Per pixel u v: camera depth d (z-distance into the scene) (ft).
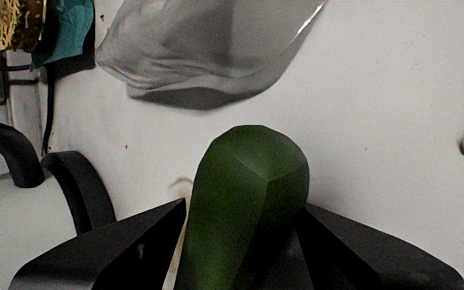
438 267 0.230
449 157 0.343
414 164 0.368
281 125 0.490
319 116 0.445
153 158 0.742
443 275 0.221
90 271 0.226
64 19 0.903
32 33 0.871
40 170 0.867
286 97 0.478
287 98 0.477
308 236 0.402
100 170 0.945
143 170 0.778
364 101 0.400
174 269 0.728
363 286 0.247
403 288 0.214
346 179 0.427
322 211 0.386
